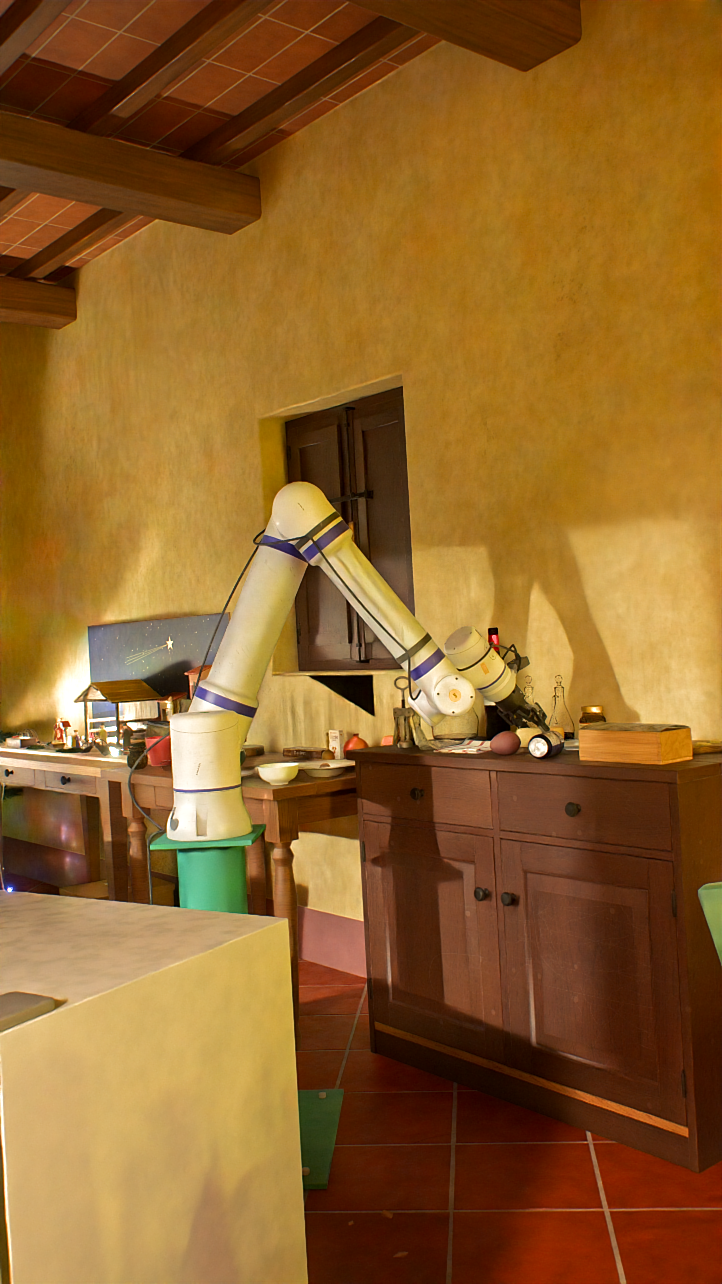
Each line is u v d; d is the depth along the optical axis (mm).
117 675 5186
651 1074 2520
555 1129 2684
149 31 3351
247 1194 1186
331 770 3389
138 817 3932
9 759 4657
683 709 2939
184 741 2647
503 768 2785
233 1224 1165
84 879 5602
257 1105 1206
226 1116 1163
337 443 4101
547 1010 2738
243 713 2837
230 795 2664
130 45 3422
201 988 1139
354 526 4046
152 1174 1069
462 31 3010
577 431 3162
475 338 3442
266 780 3276
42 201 4557
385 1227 2280
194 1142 1121
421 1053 3094
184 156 4169
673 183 2895
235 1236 1167
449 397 3537
